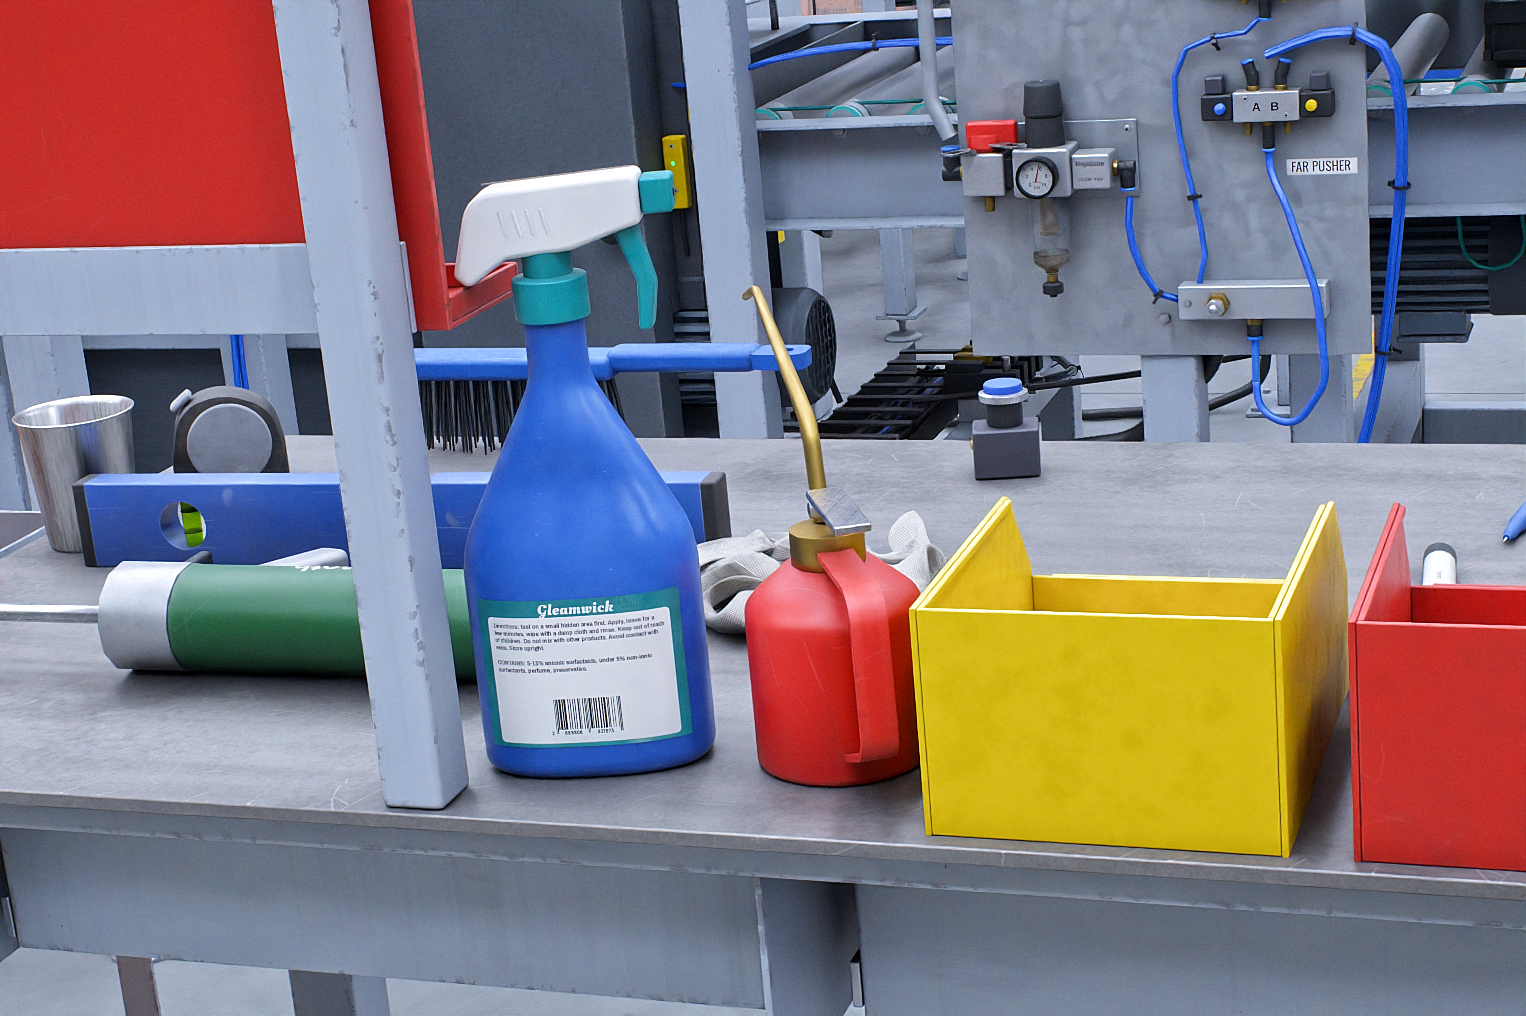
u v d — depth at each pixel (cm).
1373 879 103.0
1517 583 133.1
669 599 116.8
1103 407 495.3
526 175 304.2
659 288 306.1
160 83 114.5
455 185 307.6
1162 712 104.8
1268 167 266.0
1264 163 267.9
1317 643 111.5
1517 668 99.6
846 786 115.7
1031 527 149.0
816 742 115.0
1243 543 143.0
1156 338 277.1
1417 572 136.0
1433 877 102.2
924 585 137.1
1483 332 524.0
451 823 116.5
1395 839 103.2
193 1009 289.7
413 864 133.1
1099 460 160.6
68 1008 292.7
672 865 117.5
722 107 295.7
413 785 117.0
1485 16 284.1
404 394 112.9
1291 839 105.4
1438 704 101.0
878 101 306.7
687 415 330.4
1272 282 269.6
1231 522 146.7
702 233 301.1
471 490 149.0
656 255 305.0
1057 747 106.8
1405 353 352.6
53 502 159.8
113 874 139.7
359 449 112.7
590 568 116.0
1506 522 142.5
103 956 304.6
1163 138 270.5
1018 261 279.5
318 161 109.2
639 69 299.4
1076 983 122.7
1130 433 290.3
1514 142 279.8
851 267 638.3
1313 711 110.7
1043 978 123.2
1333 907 107.7
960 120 277.0
